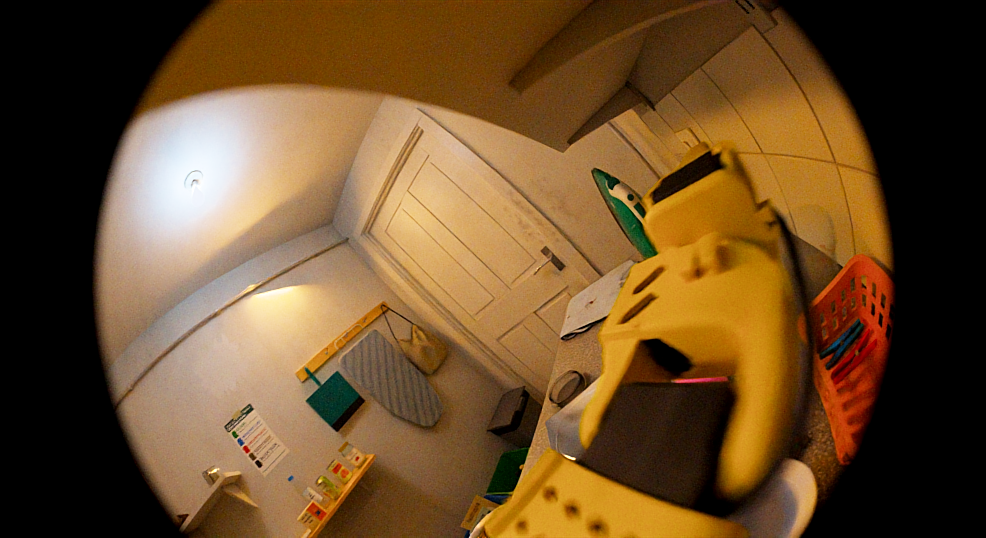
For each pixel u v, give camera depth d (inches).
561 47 4.11
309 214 53.08
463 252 56.75
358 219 60.88
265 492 19.09
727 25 2.35
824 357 3.05
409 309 67.59
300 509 21.58
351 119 40.84
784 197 6.80
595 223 41.80
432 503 38.06
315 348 44.07
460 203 51.75
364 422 41.93
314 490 26.15
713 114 8.70
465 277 59.71
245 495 15.36
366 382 45.70
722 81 5.57
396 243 62.75
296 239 54.12
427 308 64.71
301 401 35.62
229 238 31.41
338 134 41.34
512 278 55.45
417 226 58.10
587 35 3.71
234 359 29.20
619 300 3.39
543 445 16.06
